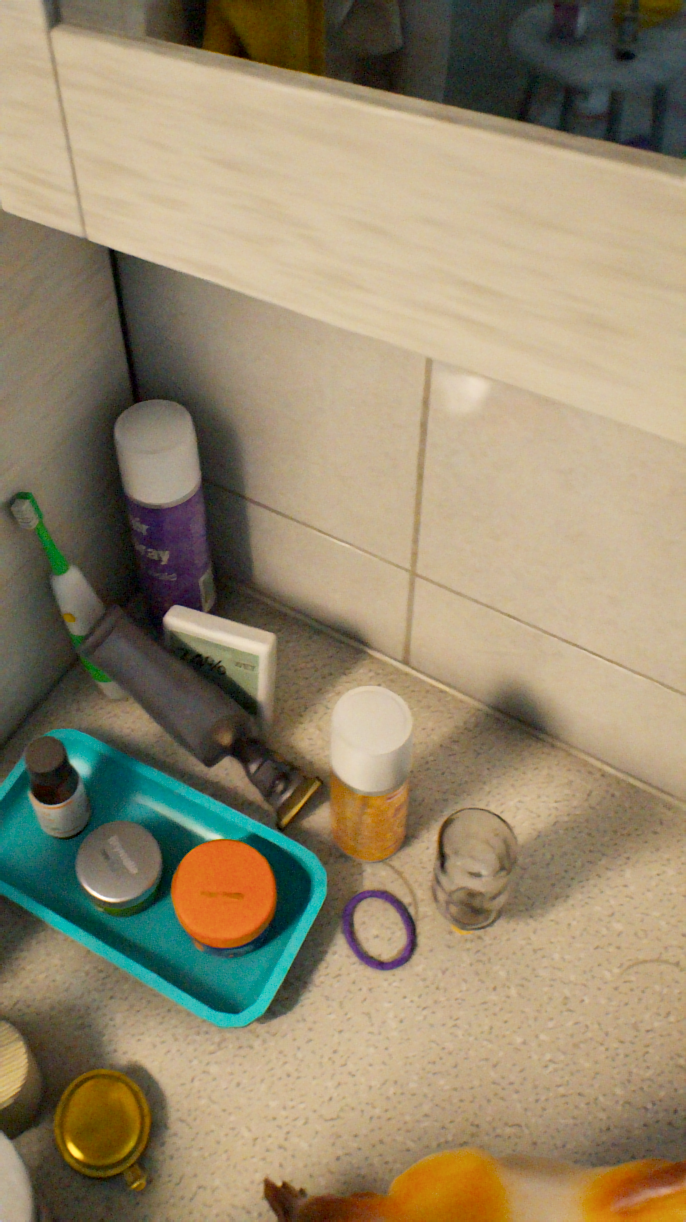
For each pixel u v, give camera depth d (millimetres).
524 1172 469
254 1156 589
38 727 781
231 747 716
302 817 714
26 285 622
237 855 661
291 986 645
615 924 647
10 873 707
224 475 765
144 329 716
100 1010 648
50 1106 617
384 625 763
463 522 650
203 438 753
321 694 772
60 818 694
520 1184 463
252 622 820
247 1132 597
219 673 728
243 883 649
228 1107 606
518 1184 463
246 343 665
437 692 763
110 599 830
